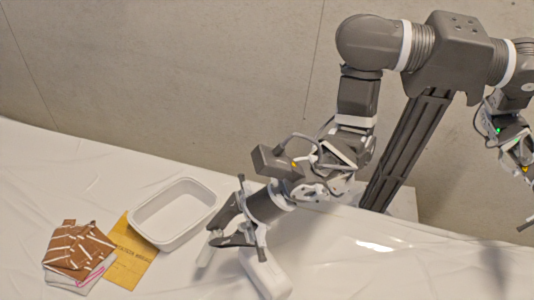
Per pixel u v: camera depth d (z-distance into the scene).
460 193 1.308
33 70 1.567
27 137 1.005
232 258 0.821
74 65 1.442
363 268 0.817
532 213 1.257
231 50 1.143
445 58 0.604
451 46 0.582
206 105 1.381
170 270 0.792
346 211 0.924
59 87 1.603
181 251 0.824
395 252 0.840
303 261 0.824
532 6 0.732
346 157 0.613
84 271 0.739
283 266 0.814
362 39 0.616
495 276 0.799
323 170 0.551
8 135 1.009
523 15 0.757
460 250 0.831
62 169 0.950
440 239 0.854
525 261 0.808
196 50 1.186
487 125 0.829
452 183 1.282
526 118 0.970
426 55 0.617
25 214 0.851
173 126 1.549
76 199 0.893
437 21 0.612
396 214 1.222
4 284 0.726
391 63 0.637
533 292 0.773
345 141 0.677
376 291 0.781
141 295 0.748
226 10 1.032
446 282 0.796
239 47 1.124
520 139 0.671
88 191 0.911
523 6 0.741
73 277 0.729
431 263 0.823
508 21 0.784
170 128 1.567
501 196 1.246
